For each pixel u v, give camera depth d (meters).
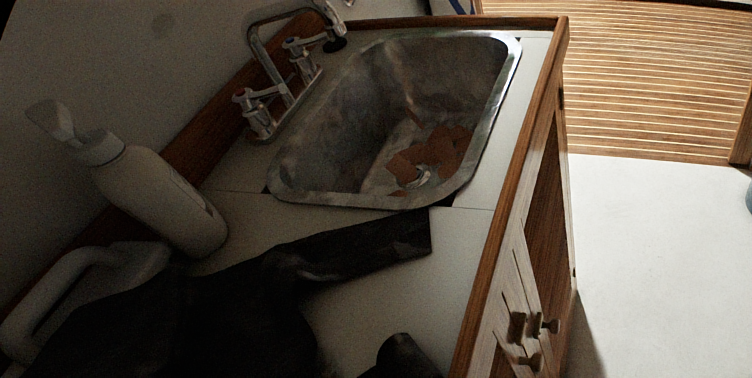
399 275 0.389
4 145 0.296
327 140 0.556
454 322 0.362
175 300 0.324
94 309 0.314
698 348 1.231
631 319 1.289
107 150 0.306
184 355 0.337
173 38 0.413
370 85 0.639
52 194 0.328
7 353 0.271
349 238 0.407
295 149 0.497
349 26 0.653
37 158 0.317
